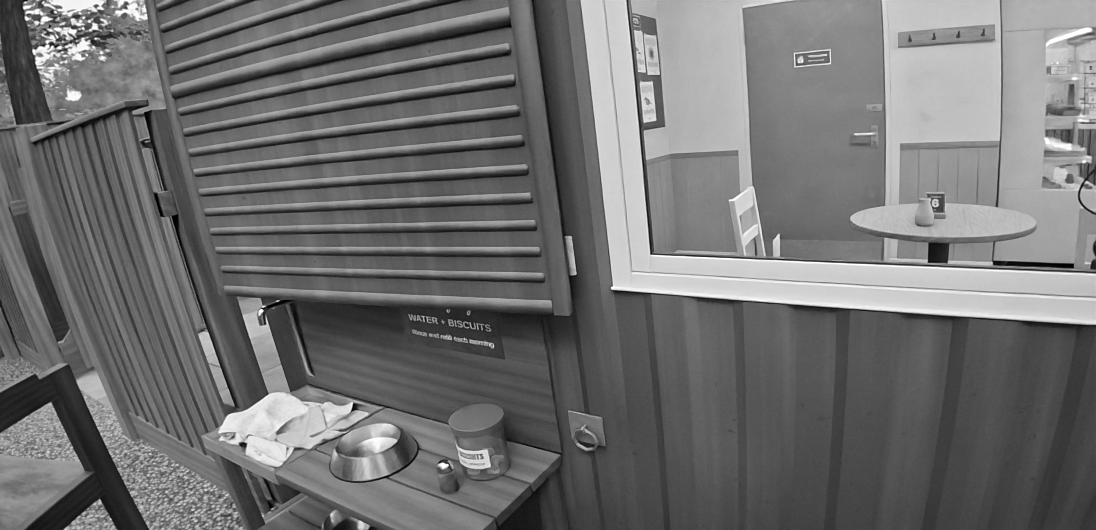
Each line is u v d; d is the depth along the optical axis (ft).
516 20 2.829
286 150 3.765
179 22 3.800
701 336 3.255
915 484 2.854
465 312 4.099
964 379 2.547
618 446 3.793
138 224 5.177
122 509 2.240
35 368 10.731
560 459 4.041
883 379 2.752
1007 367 2.430
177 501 6.067
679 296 3.203
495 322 3.974
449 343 4.298
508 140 3.071
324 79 3.432
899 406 2.785
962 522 2.733
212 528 5.571
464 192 3.308
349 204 3.667
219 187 4.153
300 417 4.918
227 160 4.037
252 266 4.285
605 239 3.375
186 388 5.802
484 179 3.227
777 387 3.066
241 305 14.233
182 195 5.024
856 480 2.984
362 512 3.561
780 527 3.339
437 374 4.493
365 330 4.813
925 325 2.610
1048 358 2.357
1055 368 2.351
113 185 5.267
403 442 4.143
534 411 4.054
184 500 6.085
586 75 3.107
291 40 3.452
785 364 3.012
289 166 3.799
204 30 3.743
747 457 3.301
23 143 6.333
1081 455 2.339
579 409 3.923
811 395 3.019
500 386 4.156
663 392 3.466
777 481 3.244
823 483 3.136
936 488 2.778
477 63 3.016
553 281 3.230
